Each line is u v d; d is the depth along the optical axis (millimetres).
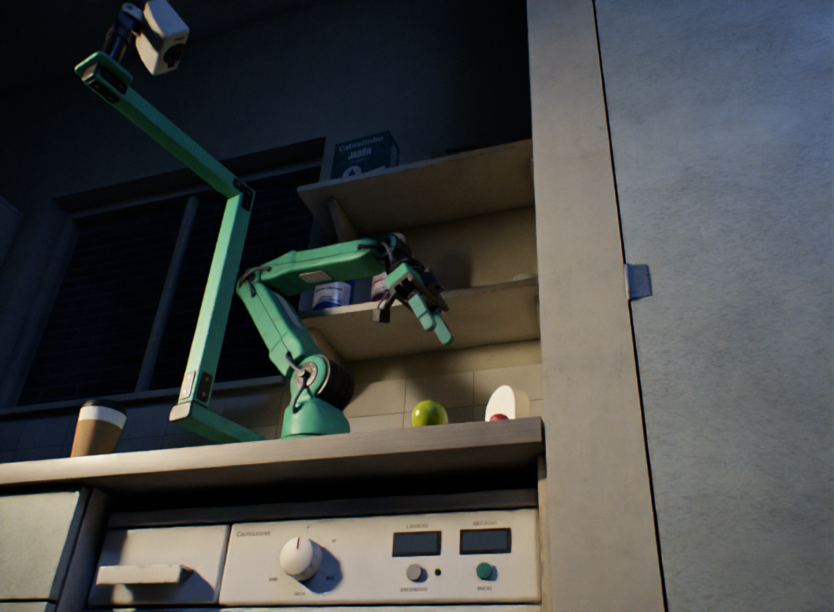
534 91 1064
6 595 930
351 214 1790
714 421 734
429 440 826
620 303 837
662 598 666
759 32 980
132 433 1769
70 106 2705
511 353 1544
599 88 1024
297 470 900
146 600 916
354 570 845
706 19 1025
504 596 775
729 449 715
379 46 2261
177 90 2517
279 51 2432
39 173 2536
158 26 1102
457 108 1996
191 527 950
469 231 1756
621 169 938
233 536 922
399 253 1282
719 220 852
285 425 1198
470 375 1540
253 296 1437
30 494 1005
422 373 1592
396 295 1198
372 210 1773
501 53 2053
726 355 765
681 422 745
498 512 824
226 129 2303
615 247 879
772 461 696
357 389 1617
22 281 2273
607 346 815
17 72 2835
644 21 1064
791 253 800
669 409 756
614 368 798
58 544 945
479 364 1556
